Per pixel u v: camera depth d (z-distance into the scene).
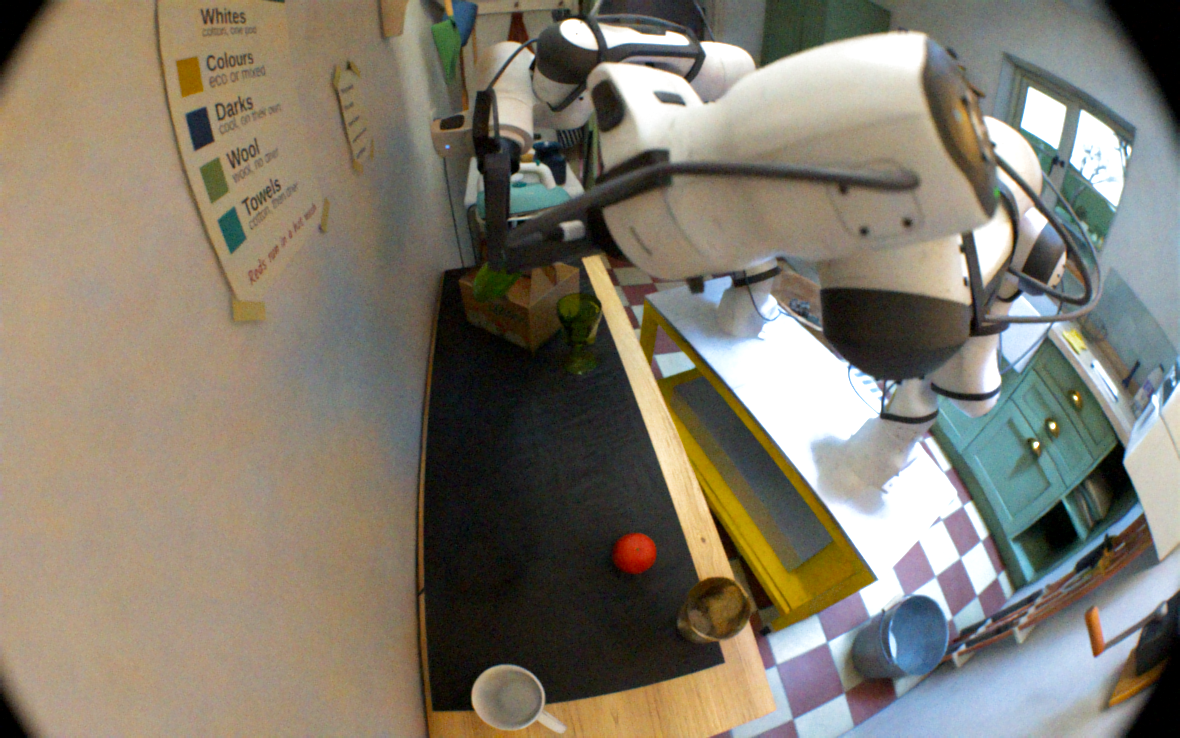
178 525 0.144
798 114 0.099
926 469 0.748
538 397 0.777
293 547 0.263
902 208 0.093
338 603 0.307
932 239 0.102
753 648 0.450
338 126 0.408
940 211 0.085
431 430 0.722
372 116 0.536
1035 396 0.897
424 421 0.738
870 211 0.101
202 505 0.170
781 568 1.002
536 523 0.599
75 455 0.078
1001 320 0.178
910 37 0.064
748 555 1.053
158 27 0.075
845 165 0.096
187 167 0.153
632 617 0.496
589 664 0.450
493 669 0.368
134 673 0.068
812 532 0.973
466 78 2.077
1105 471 0.650
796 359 1.018
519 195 1.061
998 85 0.854
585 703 0.413
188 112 0.138
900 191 0.085
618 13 3.468
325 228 0.384
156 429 0.141
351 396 0.443
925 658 0.736
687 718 0.390
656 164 0.151
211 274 0.200
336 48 0.356
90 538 0.076
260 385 0.260
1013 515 0.981
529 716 0.374
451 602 0.507
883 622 0.845
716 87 0.512
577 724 0.392
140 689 0.066
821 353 1.036
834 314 0.199
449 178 1.435
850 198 0.103
